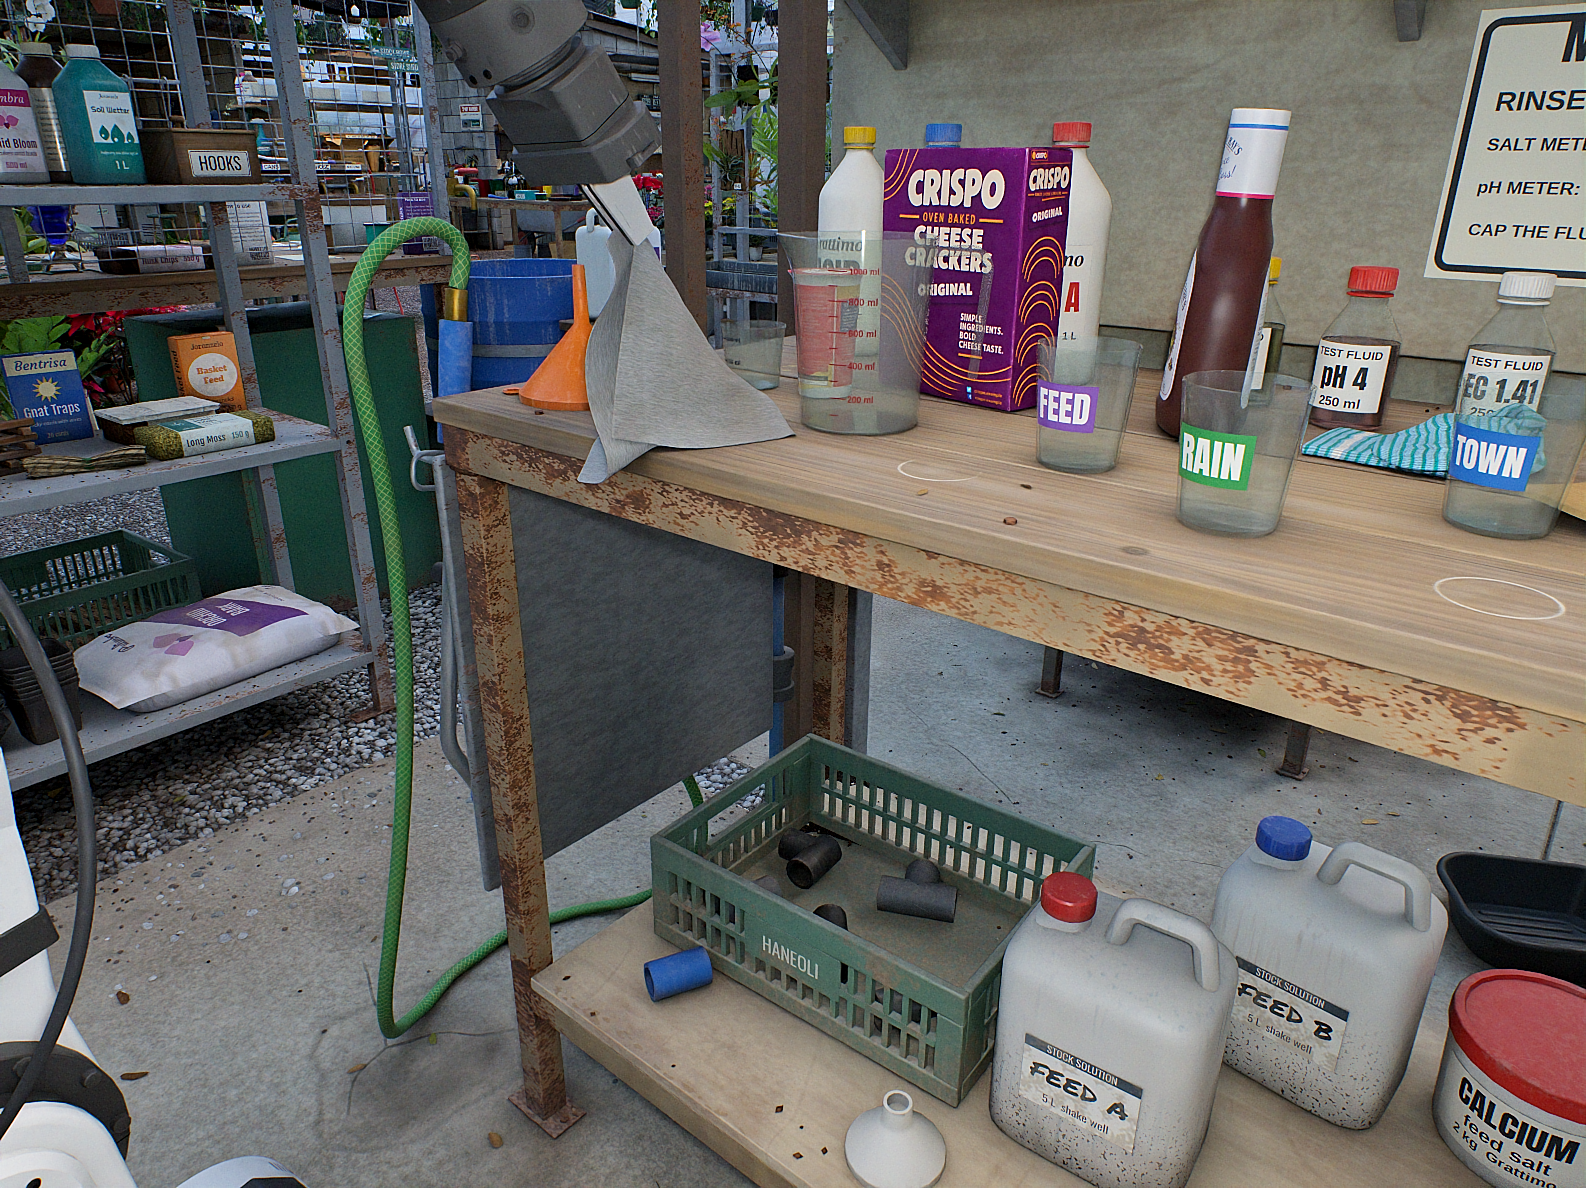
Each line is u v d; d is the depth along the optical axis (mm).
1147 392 1009
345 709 2209
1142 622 577
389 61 11927
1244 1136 987
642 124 668
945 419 896
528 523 1099
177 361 2046
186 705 1918
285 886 1660
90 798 375
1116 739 2106
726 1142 1006
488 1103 1282
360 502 2036
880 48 1182
